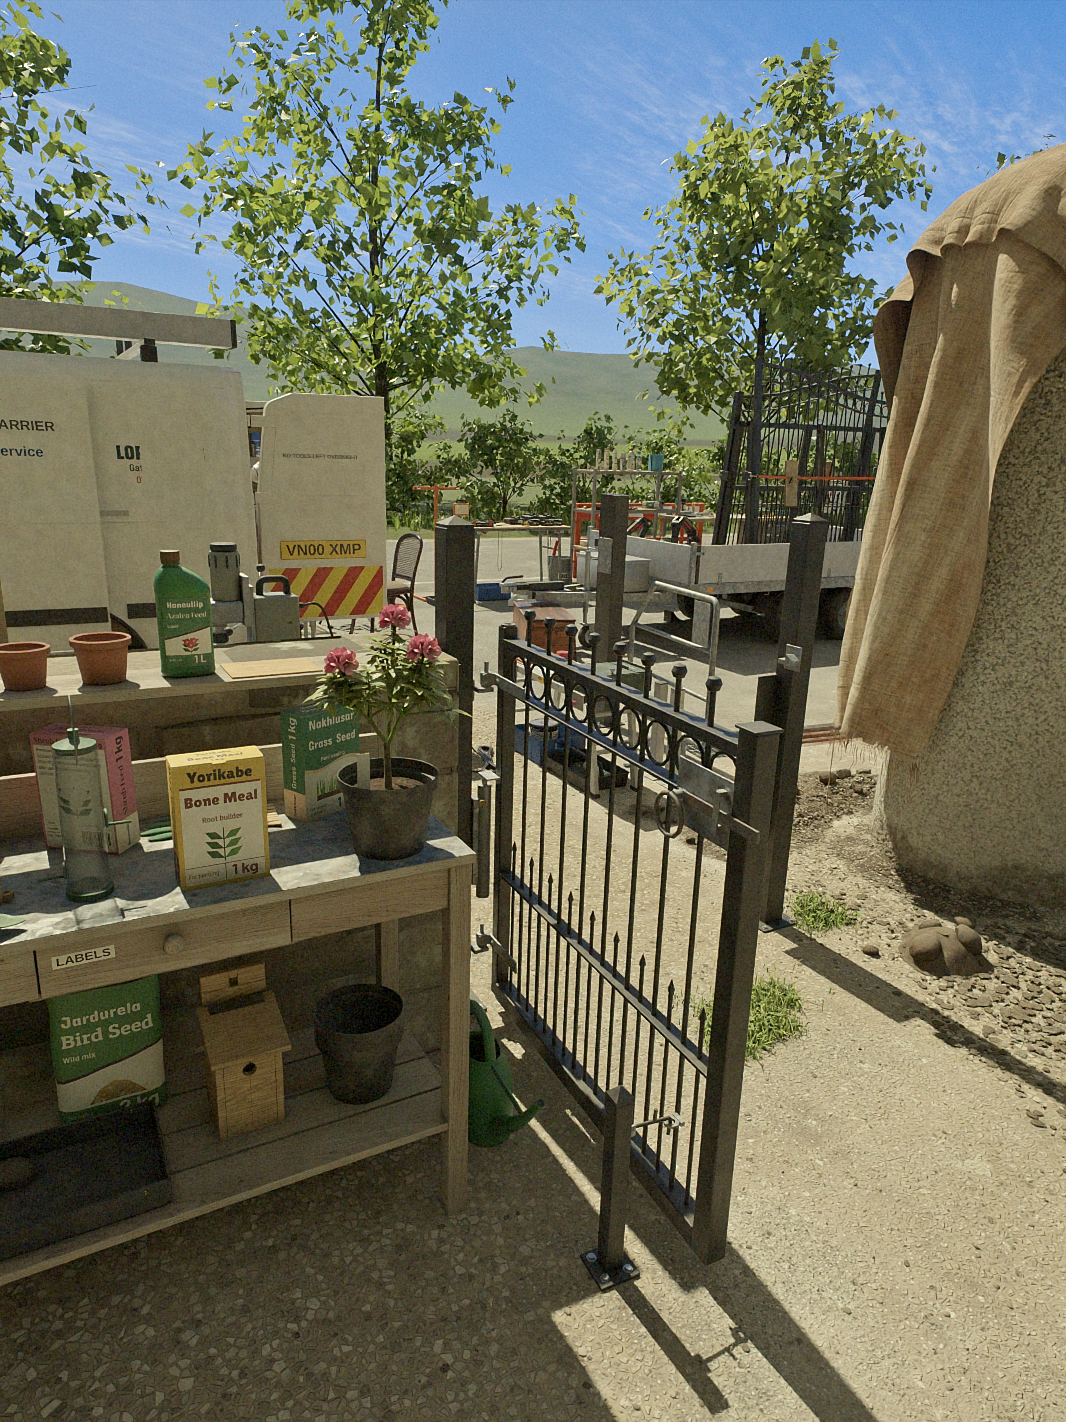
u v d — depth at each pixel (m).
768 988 2.906
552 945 3.115
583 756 4.711
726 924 1.672
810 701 6.352
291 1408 1.614
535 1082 2.441
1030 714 3.312
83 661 1.711
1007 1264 1.947
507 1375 1.679
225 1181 1.779
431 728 2.280
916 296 3.425
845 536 9.483
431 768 1.808
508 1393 1.648
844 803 4.367
